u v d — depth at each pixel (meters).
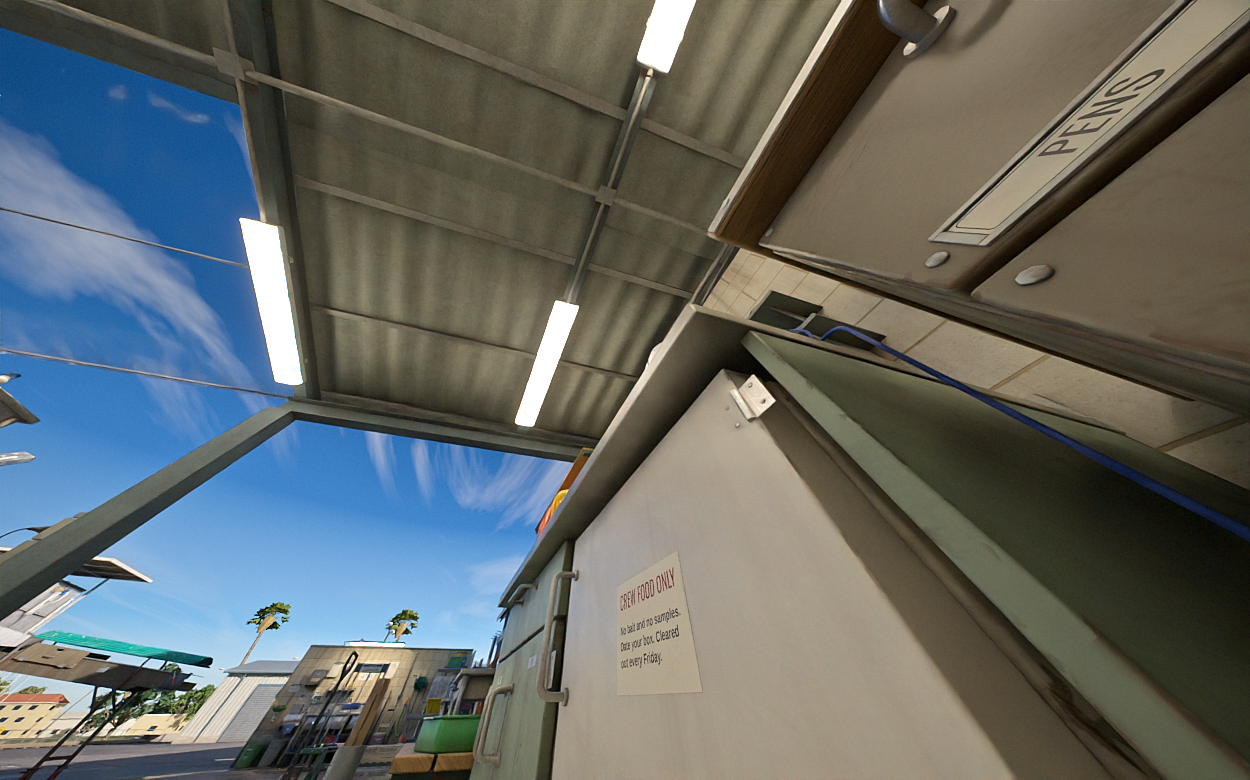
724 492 0.244
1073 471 0.217
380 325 2.226
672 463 0.340
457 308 2.228
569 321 2.044
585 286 2.182
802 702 0.143
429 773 0.762
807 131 0.210
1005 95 0.114
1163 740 0.076
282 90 1.501
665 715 0.220
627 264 2.104
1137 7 0.089
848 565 0.145
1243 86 0.069
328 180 1.750
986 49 0.127
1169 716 0.077
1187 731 0.074
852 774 0.119
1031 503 0.151
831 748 0.127
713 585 0.220
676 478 0.321
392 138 1.687
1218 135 0.070
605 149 1.736
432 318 2.252
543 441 2.783
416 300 2.203
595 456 0.464
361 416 2.456
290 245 1.864
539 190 1.861
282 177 1.681
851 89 0.196
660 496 0.340
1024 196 0.098
